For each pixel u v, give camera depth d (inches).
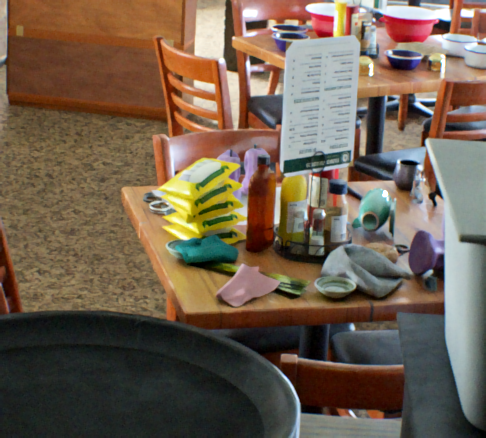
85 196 258.53
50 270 223.21
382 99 232.21
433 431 39.73
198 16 422.32
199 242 138.21
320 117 138.98
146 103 309.19
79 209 251.56
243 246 142.41
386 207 147.17
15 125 300.58
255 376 48.70
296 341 154.67
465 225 37.66
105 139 294.01
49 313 51.87
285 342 154.09
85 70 310.38
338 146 141.24
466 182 41.32
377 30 249.70
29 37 311.34
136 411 46.69
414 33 237.44
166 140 163.35
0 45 351.07
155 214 150.12
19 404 46.62
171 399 47.67
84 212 250.19
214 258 136.73
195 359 50.63
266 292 131.01
